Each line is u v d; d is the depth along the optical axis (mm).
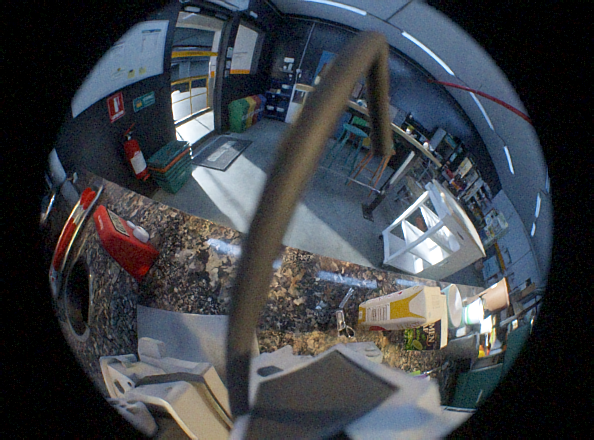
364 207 1762
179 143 1061
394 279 211
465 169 2160
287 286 169
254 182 1524
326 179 1888
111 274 88
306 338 138
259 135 2221
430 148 817
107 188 141
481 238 2180
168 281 127
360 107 728
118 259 71
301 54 1673
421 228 1679
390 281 207
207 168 1484
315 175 1874
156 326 86
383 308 123
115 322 58
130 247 87
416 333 132
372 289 192
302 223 1375
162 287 120
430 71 961
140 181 765
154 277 122
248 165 1669
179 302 120
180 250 153
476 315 144
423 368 112
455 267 903
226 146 1810
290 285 171
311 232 1343
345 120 2504
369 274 205
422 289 89
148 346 60
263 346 122
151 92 456
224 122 1911
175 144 1066
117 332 52
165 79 491
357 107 734
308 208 1501
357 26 767
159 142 896
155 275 123
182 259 148
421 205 1016
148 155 826
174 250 150
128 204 152
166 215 171
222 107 1633
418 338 124
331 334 129
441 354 126
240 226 1193
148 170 814
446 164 2497
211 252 166
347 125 1421
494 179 1752
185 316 107
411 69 1222
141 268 108
